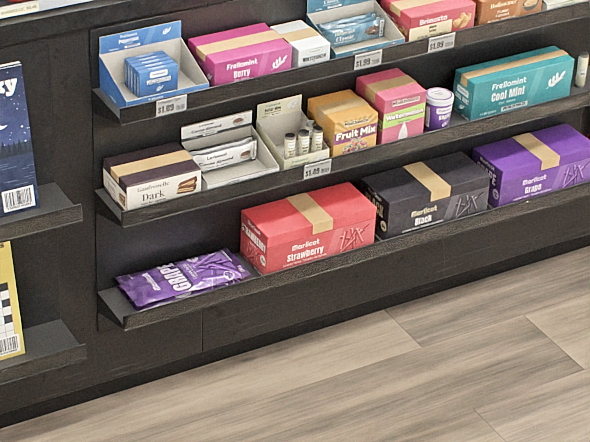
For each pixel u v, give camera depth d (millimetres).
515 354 3728
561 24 3594
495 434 3494
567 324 3831
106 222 3241
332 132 3269
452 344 3750
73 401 3508
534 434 3499
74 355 3201
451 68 3496
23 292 3225
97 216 3222
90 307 3335
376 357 3698
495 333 3791
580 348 3757
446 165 3573
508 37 3534
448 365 3685
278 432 3471
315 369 3653
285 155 3242
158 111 3004
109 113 3017
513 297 3912
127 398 3544
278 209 3399
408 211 3475
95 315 3352
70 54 3009
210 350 3635
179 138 3226
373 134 3316
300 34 3167
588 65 3701
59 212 3010
